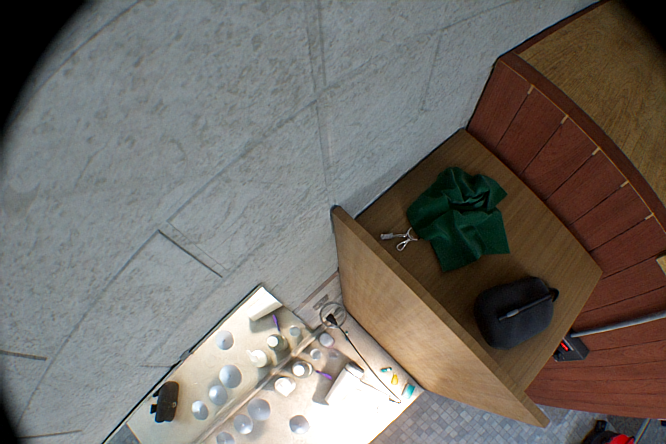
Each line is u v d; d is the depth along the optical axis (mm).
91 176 180
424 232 710
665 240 502
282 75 261
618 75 612
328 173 493
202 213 327
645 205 508
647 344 724
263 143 320
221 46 189
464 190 725
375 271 665
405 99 470
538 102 587
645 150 544
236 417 1404
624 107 576
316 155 417
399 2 270
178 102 201
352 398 1544
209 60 192
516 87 604
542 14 542
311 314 1193
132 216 246
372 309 1024
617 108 571
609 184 569
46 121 118
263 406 1326
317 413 1522
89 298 260
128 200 229
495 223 740
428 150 759
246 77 233
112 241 243
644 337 724
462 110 708
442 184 736
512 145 749
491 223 739
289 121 324
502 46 551
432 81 480
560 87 570
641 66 650
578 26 664
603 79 597
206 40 175
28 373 216
